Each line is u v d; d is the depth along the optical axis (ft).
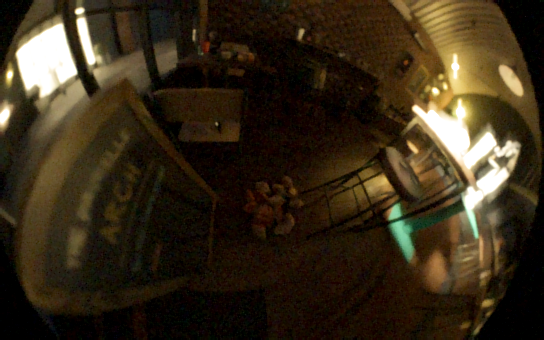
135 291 0.416
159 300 1.223
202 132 2.293
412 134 9.002
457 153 0.792
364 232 3.026
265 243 2.542
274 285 1.982
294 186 3.644
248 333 1.212
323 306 1.705
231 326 1.267
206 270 1.588
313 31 4.580
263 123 5.213
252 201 2.907
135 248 0.614
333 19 3.973
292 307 1.690
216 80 6.411
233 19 4.036
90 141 0.405
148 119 0.930
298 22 4.264
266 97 6.818
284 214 3.064
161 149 1.150
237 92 1.412
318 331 1.283
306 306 1.712
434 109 7.694
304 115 6.426
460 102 4.783
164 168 1.179
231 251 2.296
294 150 4.589
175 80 3.176
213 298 1.590
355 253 2.597
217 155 3.762
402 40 3.865
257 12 3.880
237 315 1.450
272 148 4.419
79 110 0.328
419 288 1.531
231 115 1.730
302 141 5.015
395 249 2.678
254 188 3.357
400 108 5.887
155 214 0.945
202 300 1.508
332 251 2.603
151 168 0.985
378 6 2.849
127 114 0.703
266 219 2.727
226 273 1.987
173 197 1.276
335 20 3.997
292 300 1.796
